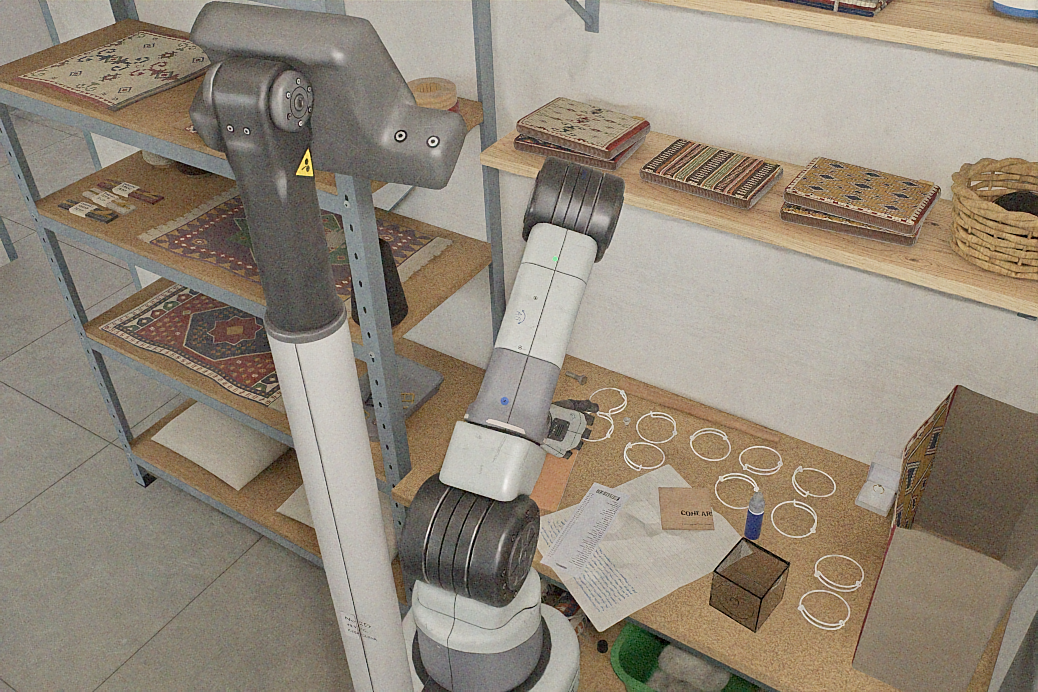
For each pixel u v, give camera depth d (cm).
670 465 158.0
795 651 129.3
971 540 142.5
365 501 69.2
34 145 410.9
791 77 129.1
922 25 98.9
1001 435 129.4
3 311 310.7
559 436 145.0
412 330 206.5
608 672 179.5
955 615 112.2
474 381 195.9
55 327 302.5
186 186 200.2
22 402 273.6
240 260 175.1
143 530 233.1
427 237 179.2
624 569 141.3
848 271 140.0
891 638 120.0
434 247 177.1
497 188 168.9
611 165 133.9
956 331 135.6
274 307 58.3
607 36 141.4
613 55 142.5
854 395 151.3
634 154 139.1
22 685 199.8
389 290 152.1
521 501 97.1
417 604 103.4
